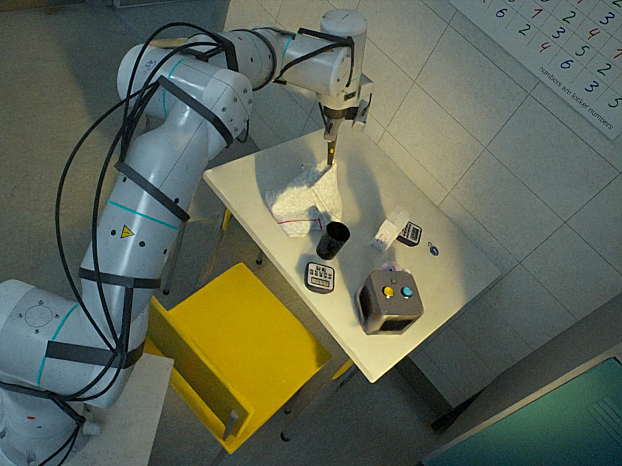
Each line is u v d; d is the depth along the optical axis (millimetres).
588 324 1372
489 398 1538
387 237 1479
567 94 1339
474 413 1509
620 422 1039
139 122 2552
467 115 1563
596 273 1461
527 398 1184
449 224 1709
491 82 1475
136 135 2497
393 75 1696
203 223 2323
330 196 1439
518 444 1249
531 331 1678
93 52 2736
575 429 1121
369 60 1741
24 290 714
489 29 1419
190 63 758
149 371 1129
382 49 1689
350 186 1660
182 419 1805
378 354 1326
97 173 2293
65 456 917
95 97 2553
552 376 1161
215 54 815
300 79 1083
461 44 1497
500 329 1761
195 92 738
